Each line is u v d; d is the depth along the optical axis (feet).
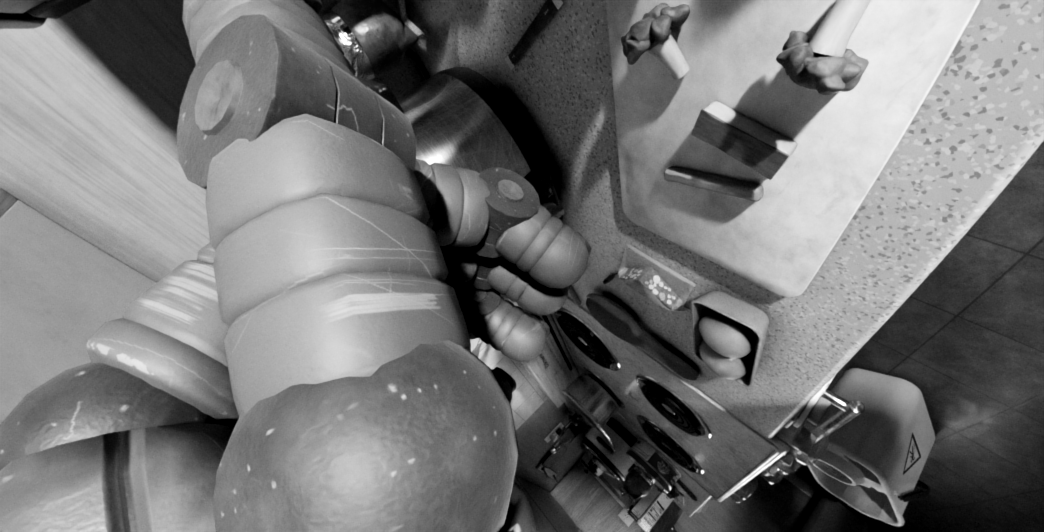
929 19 0.411
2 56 0.973
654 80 0.785
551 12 0.883
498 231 0.231
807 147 0.634
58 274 1.067
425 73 1.722
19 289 0.910
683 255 1.191
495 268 0.283
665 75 0.755
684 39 0.671
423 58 1.655
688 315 1.433
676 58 0.673
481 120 1.215
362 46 1.291
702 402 1.975
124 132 1.237
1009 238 2.615
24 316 0.871
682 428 2.478
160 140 1.312
